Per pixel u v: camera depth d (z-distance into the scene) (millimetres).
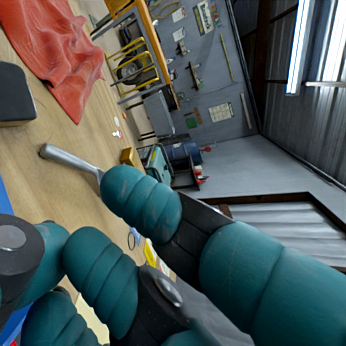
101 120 369
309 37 2523
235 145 4046
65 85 282
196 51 4044
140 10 939
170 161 3769
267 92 3777
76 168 221
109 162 346
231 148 3993
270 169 2857
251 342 1388
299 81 2614
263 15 3396
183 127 4779
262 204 2495
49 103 243
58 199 209
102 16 3560
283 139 3274
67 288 185
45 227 53
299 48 2479
